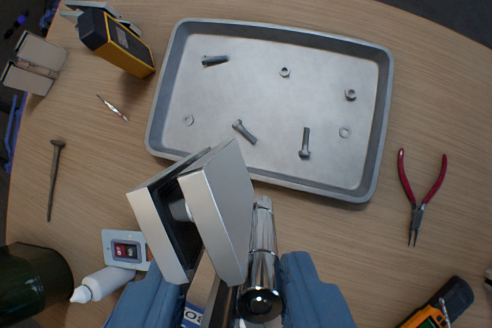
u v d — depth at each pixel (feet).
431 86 0.954
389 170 1.004
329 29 1.058
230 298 0.369
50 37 1.442
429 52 0.951
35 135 1.445
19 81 1.188
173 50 1.137
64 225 1.377
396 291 0.982
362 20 1.022
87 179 1.331
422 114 0.967
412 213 0.964
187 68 1.199
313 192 0.982
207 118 1.175
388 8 0.991
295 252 0.324
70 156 1.363
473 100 0.901
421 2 3.299
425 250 0.957
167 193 0.281
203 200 0.243
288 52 1.096
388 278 0.994
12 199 1.510
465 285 0.826
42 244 1.431
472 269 0.890
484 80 0.880
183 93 1.202
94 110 1.325
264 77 1.120
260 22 1.029
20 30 5.381
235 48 1.149
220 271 0.256
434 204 0.952
